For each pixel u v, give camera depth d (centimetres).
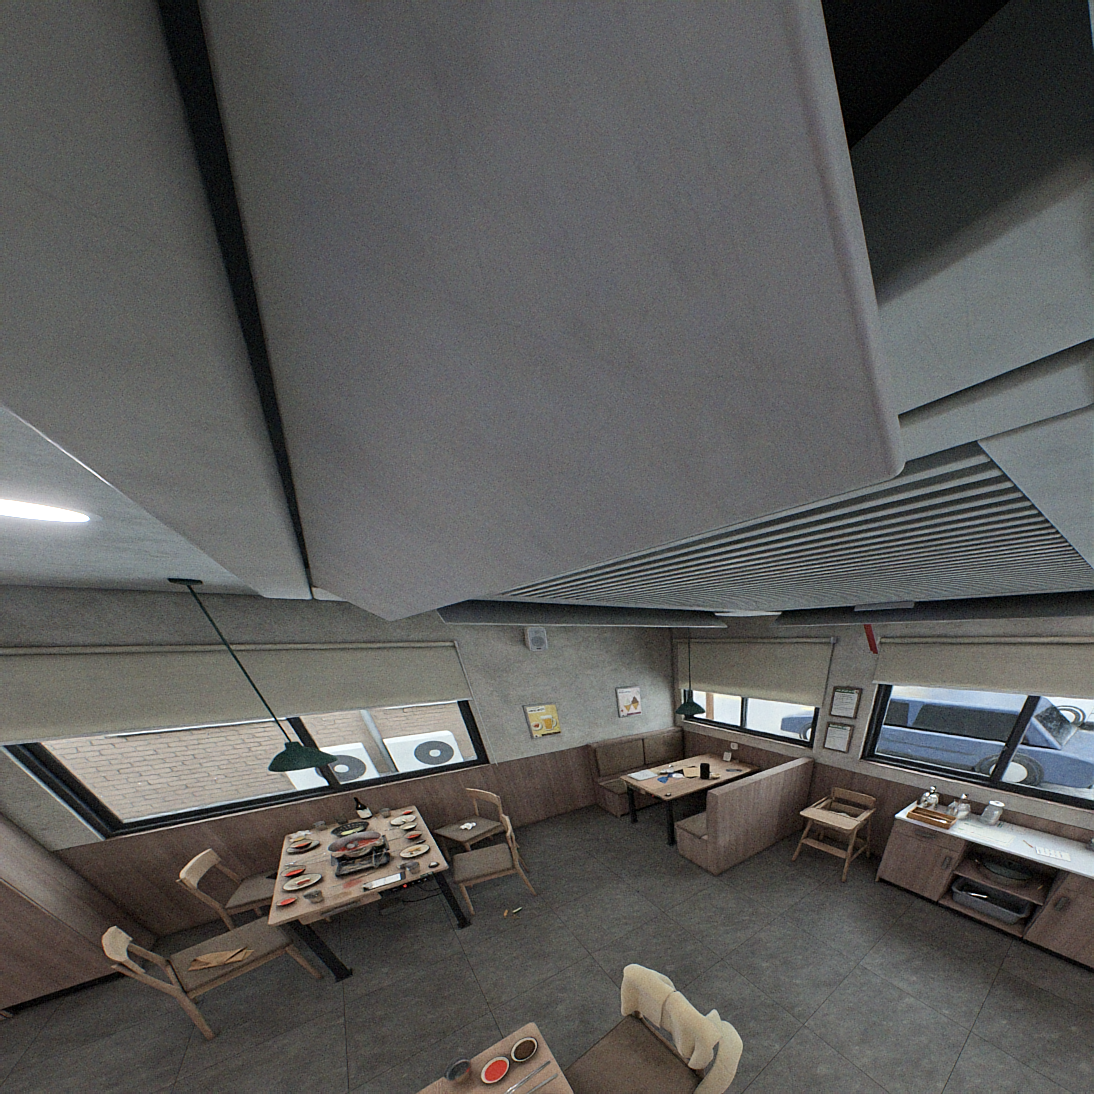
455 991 217.7
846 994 213.5
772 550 25.5
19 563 132.2
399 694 292.3
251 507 15.9
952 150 5.3
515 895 298.6
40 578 163.2
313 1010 207.3
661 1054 149.8
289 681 251.2
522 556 12.6
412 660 289.6
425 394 7.2
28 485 67.1
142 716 218.3
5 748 197.4
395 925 268.4
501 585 16.3
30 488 68.4
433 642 290.9
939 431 10.5
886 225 6.0
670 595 51.1
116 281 5.9
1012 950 242.1
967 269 5.8
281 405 9.5
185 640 218.7
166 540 104.2
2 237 5.2
